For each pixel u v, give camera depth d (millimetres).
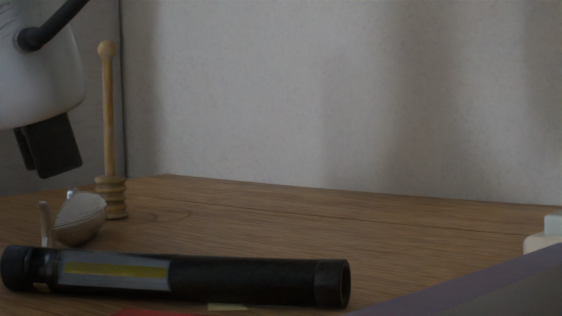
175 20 995
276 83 930
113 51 770
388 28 867
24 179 944
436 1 842
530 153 799
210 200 846
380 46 871
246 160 949
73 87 522
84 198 681
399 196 846
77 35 993
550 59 790
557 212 576
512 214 755
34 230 724
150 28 1013
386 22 868
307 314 513
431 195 846
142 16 1018
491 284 466
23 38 482
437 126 843
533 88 797
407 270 599
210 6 971
